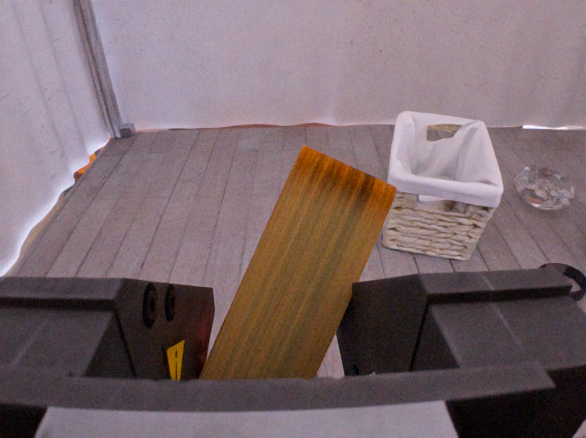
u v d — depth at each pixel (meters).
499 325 0.052
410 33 0.847
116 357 0.054
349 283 0.111
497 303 0.057
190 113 0.965
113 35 0.845
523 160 0.842
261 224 0.679
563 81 0.896
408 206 0.558
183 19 0.826
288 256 0.110
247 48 0.881
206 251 0.627
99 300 0.053
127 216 0.704
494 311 0.055
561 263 0.552
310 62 0.905
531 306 0.056
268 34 0.856
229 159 0.859
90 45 0.824
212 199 0.741
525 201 0.719
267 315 0.109
